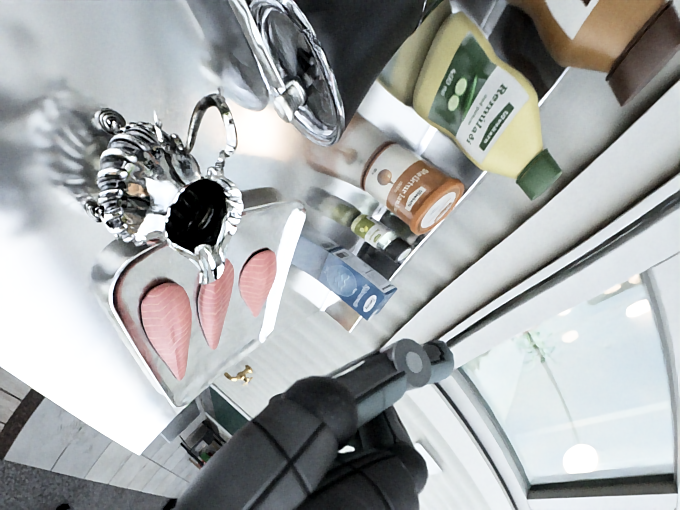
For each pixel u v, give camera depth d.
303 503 0.058
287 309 0.379
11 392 0.358
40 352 0.079
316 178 0.100
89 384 0.156
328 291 0.418
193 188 0.051
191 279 0.154
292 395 0.063
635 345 0.762
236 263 0.176
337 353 0.681
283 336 0.759
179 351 0.233
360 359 0.075
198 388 0.358
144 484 2.320
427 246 0.252
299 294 0.353
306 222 0.168
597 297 1.437
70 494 1.142
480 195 0.115
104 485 1.543
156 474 2.449
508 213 0.119
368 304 0.337
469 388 0.522
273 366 0.972
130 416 0.267
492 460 0.614
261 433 0.057
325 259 0.284
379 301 0.317
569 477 0.493
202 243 0.072
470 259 0.226
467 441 0.596
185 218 0.068
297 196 0.117
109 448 1.314
